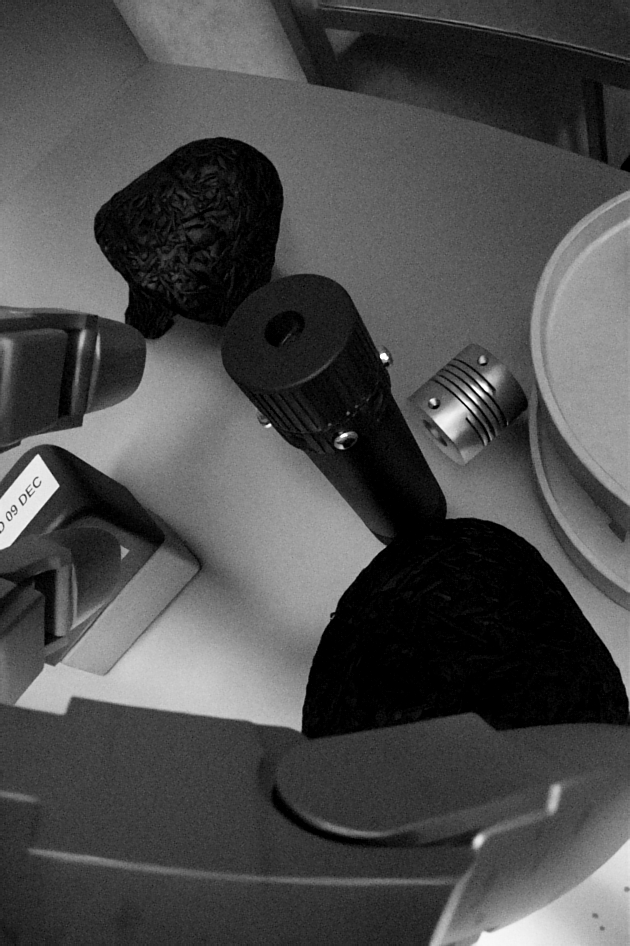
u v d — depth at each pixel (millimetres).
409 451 198
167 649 256
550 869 70
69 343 145
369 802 58
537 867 68
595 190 281
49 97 416
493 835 62
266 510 266
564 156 294
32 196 422
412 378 270
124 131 417
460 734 72
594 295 192
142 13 454
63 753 54
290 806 56
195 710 244
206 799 54
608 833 77
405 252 296
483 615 153
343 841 54
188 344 312
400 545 172
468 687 143
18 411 113
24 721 56
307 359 145
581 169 288
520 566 169
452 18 456
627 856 185
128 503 233
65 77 416
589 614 218
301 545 257
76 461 219
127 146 406
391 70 695
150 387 309
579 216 278
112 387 159
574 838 70
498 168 301
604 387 180
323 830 54
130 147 404
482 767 66
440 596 158
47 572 160
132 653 260
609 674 149
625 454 172
